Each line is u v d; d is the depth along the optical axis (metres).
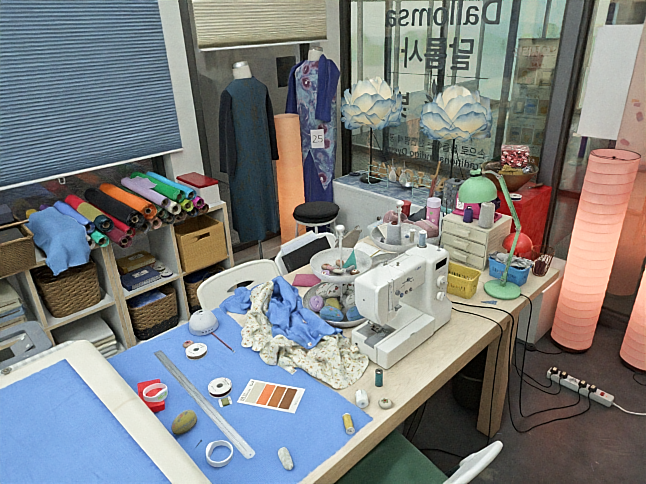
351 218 3.713
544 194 2.827
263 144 3.189
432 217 2.425
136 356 1.681
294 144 3.503
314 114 3.566
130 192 2.892
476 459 1.295
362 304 1.558
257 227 3.336
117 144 2.791
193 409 1.441
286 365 1.592
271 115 3.280
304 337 1.697
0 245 2.124
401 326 1.660
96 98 2.638
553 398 2.418
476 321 1.802
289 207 3.693
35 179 2.541
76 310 2.573
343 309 1.896
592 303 2.560
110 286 2.638
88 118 2.642
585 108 2.693
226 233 3.075
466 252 2.183
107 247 2.550
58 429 1.183
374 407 1.423
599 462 2.070
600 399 2.366
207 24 2.958
